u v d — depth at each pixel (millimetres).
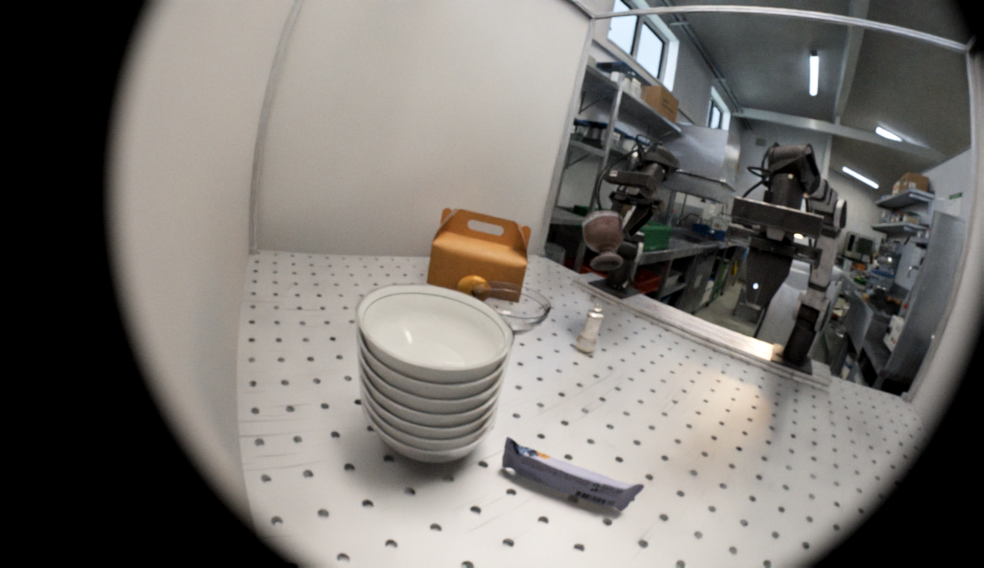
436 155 900
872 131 3541
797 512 176
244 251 433
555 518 216
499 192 1100
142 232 59
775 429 368
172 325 81
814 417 383
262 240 556
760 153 5493
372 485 193
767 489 235
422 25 762
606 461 318
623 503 231
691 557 154
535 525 203
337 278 607
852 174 6304
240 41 189
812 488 209
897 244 1947
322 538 105
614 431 384
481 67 936
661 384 530
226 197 261
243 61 227
